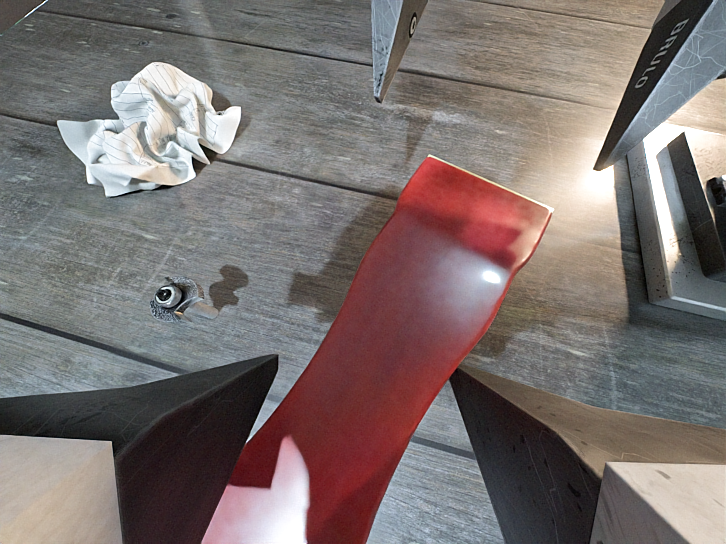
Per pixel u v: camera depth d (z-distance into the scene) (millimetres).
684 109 287
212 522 65
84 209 231
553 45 328
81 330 192
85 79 296
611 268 215
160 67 239
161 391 51
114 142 210
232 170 248
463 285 85
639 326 197
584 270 214
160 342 189
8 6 327
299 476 68
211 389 54
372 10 99
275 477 68
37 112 276
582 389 180
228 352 187
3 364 182
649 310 202
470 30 338
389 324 82
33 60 308
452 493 158
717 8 72
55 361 184
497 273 87
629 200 240
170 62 308
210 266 212
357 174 248
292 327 194
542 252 219
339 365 78
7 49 316
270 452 70
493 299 83
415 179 110
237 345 189
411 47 323
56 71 301
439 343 79
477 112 281
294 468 69
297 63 309
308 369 78
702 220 201
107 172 201
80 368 182
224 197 237
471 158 257
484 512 155
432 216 98
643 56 97
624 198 241
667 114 83
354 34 332
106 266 211
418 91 293
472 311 82
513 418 53
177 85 252
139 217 228
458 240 92
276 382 180
